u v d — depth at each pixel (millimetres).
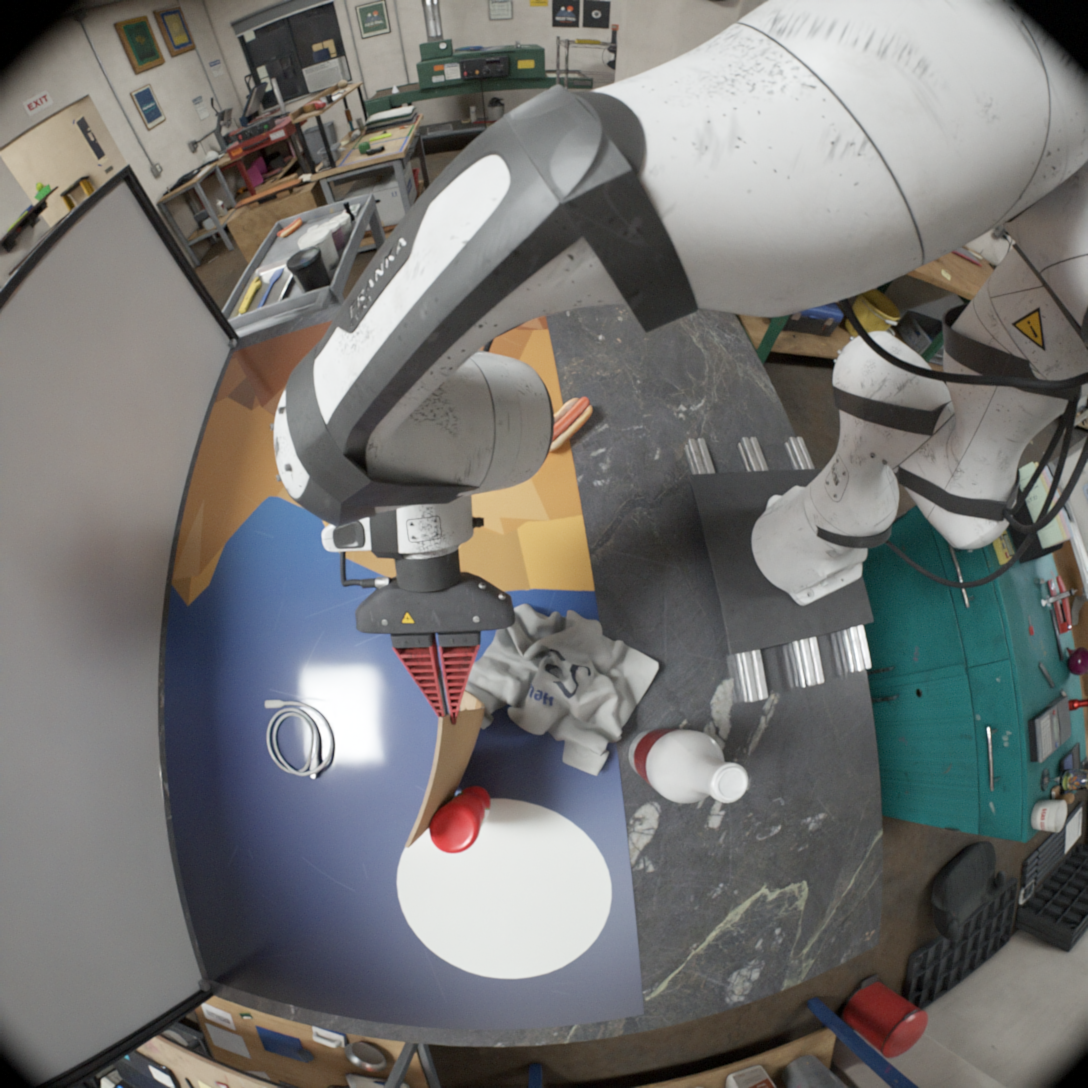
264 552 673
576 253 98
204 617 634
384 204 2094
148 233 471
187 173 1881
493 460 250
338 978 433
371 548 333
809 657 580
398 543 333
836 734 566
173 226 2119
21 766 248
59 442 379
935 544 848
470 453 235
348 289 2214
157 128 1405
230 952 426
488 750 574
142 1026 206
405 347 128
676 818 538
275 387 802
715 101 63
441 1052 943
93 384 438
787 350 1749
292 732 575
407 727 583
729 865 508
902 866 1143
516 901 498
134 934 313
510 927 483
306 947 450
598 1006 428
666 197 82
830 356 1760
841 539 453
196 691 589
